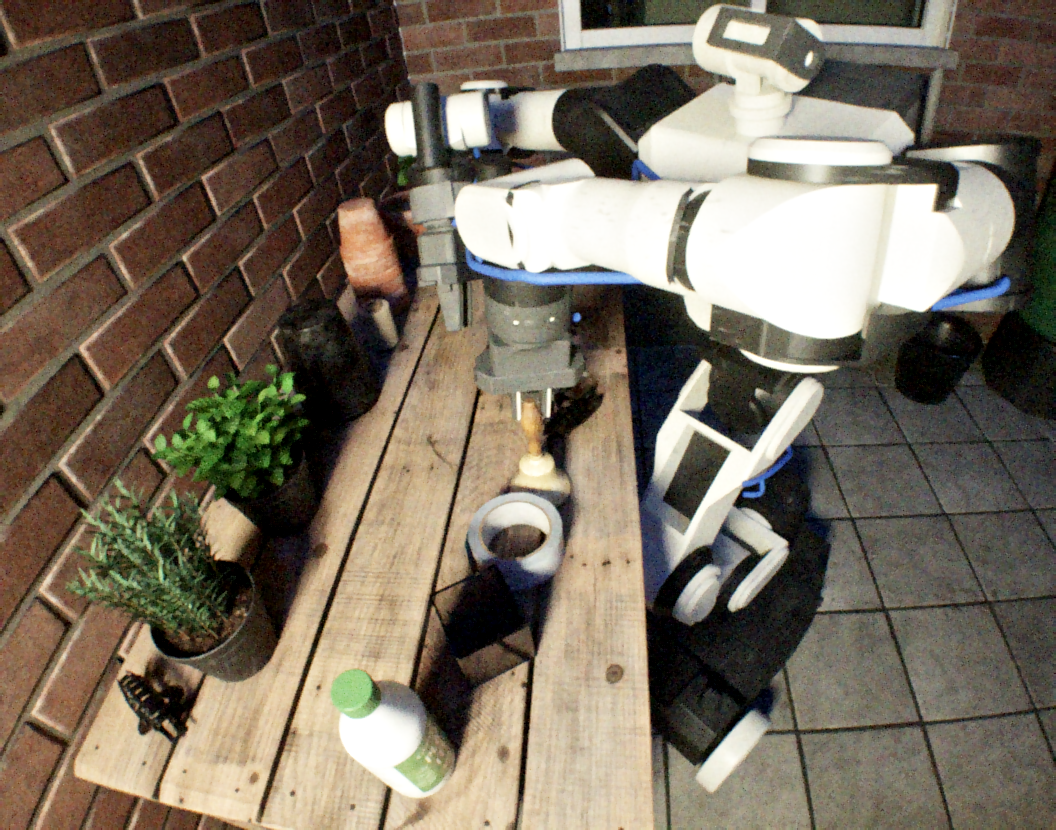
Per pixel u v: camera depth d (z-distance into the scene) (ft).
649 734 1.623
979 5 4.425
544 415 2.157
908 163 0.865
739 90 1.656
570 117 2.242
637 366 7.308
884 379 6.647
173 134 2.297
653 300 7.122
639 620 1.924
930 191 0.868
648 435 6.328
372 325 3.211
